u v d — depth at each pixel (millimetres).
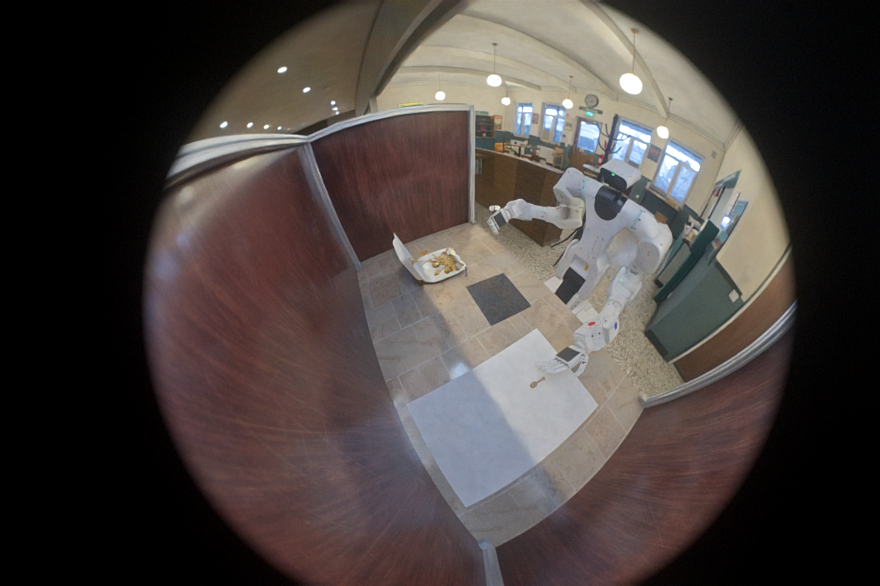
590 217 582
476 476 401
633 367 1238
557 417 499
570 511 261
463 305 772
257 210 153
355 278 820
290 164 276
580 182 534
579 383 562
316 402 191
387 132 543
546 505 320
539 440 460
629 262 2138
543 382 575
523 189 1910
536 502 332
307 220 385
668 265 1598
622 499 179
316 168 467
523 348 654
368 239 890
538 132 5174
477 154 2154
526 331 697
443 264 874
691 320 878
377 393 452
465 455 442
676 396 318
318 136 375
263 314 149
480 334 692
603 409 493
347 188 636
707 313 705
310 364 223
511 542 237
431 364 622
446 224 1107
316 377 223
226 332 77
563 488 349
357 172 610
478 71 2725
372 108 1292
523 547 197
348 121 402
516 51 1380
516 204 852
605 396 520
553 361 577
